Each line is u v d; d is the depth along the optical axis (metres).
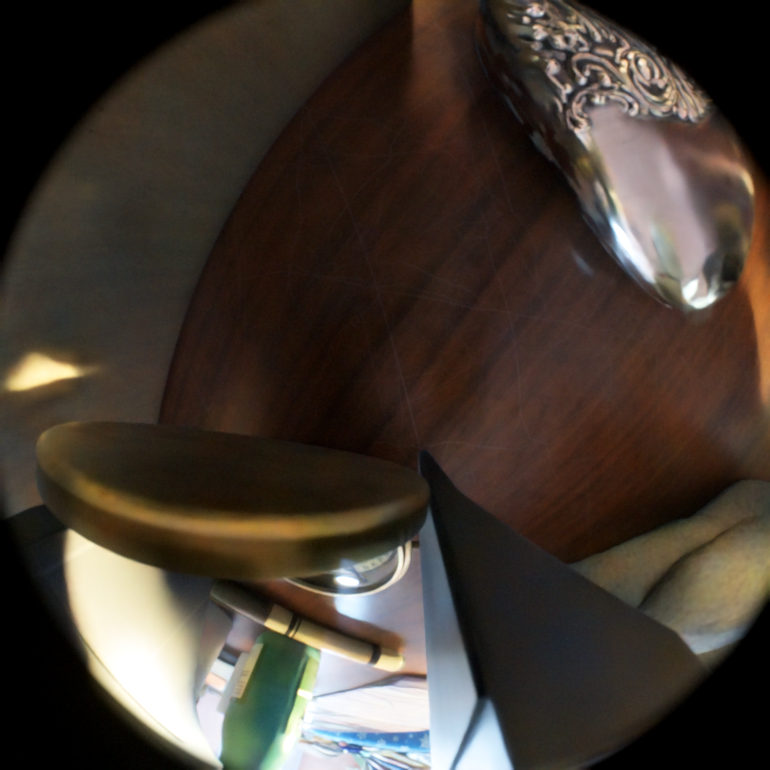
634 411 0.080
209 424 0.096
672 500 0.090
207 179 0.052
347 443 0.092
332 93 0.057
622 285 0.068
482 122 0.057
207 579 0.061
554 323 0.074
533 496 0.093
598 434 0.084
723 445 0.080
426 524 0.055
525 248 0.069
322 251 0.074
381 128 0.060
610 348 0.074
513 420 0.085
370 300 0.077
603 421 0.082
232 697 0.098
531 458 0.088
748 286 0.058
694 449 0.082
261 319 0.081
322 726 0.399
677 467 0.085
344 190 0.067
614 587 0.072
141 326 0.063
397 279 0.075
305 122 0.060
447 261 0.072
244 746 0.066
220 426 0.096
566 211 0.064
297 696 0.111
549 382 0.080
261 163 0.065
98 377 0.053
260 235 0.073
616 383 0.078
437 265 0.073
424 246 0.071
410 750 1.377
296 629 0.124
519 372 0.080
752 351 0.065
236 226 0.072
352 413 0.088
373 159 0.064
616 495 0.091
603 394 0.079
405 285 0.075
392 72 0.053
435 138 0.061
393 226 0.070
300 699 0.110
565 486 0.091
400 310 0.077
